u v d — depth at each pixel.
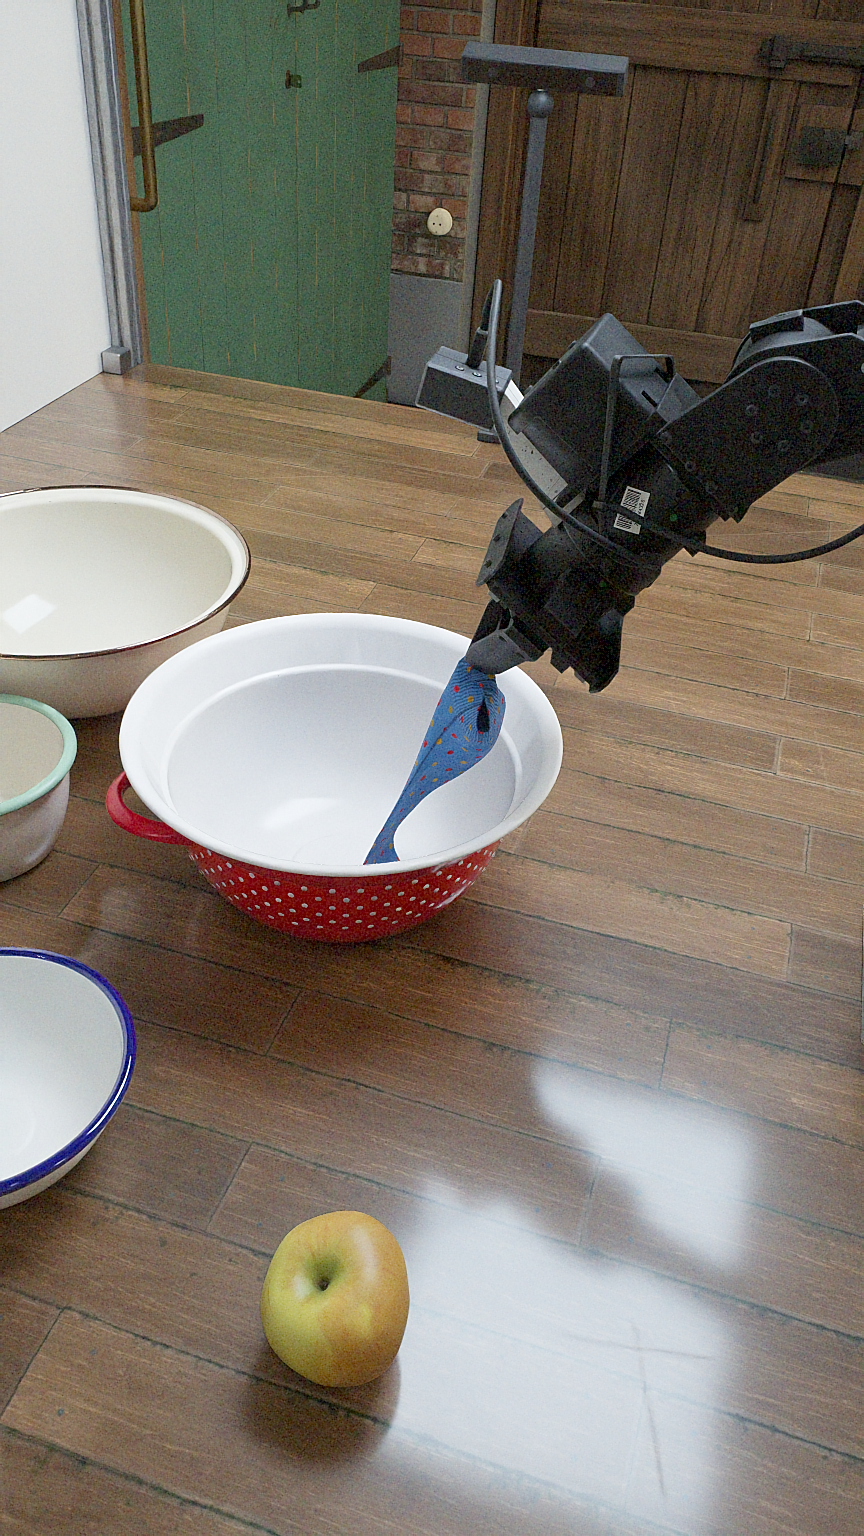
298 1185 0.608
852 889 0.814
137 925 0.749
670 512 0.595
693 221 3.389
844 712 0.991
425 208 3.326
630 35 3.156
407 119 3.206
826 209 3.274
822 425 0.536
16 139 1.270
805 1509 0.499
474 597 1.113
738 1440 0.520
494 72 1.203
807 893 0.808
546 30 3.207
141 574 1.021
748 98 3.176
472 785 0.815
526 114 3.358
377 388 3.275
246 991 0.710
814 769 0.924
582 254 3.531
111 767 0.876
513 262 3.603
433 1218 0.597
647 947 0.758
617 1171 0.625
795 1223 0.606
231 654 0.801
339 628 0.827
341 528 1.214
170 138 1.916
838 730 0.969
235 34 2.052
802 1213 0.611
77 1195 0.597
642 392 0.576
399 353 3.589
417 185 3.296
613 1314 0.562
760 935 0.773
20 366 1.369
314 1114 0.643
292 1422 0.515
